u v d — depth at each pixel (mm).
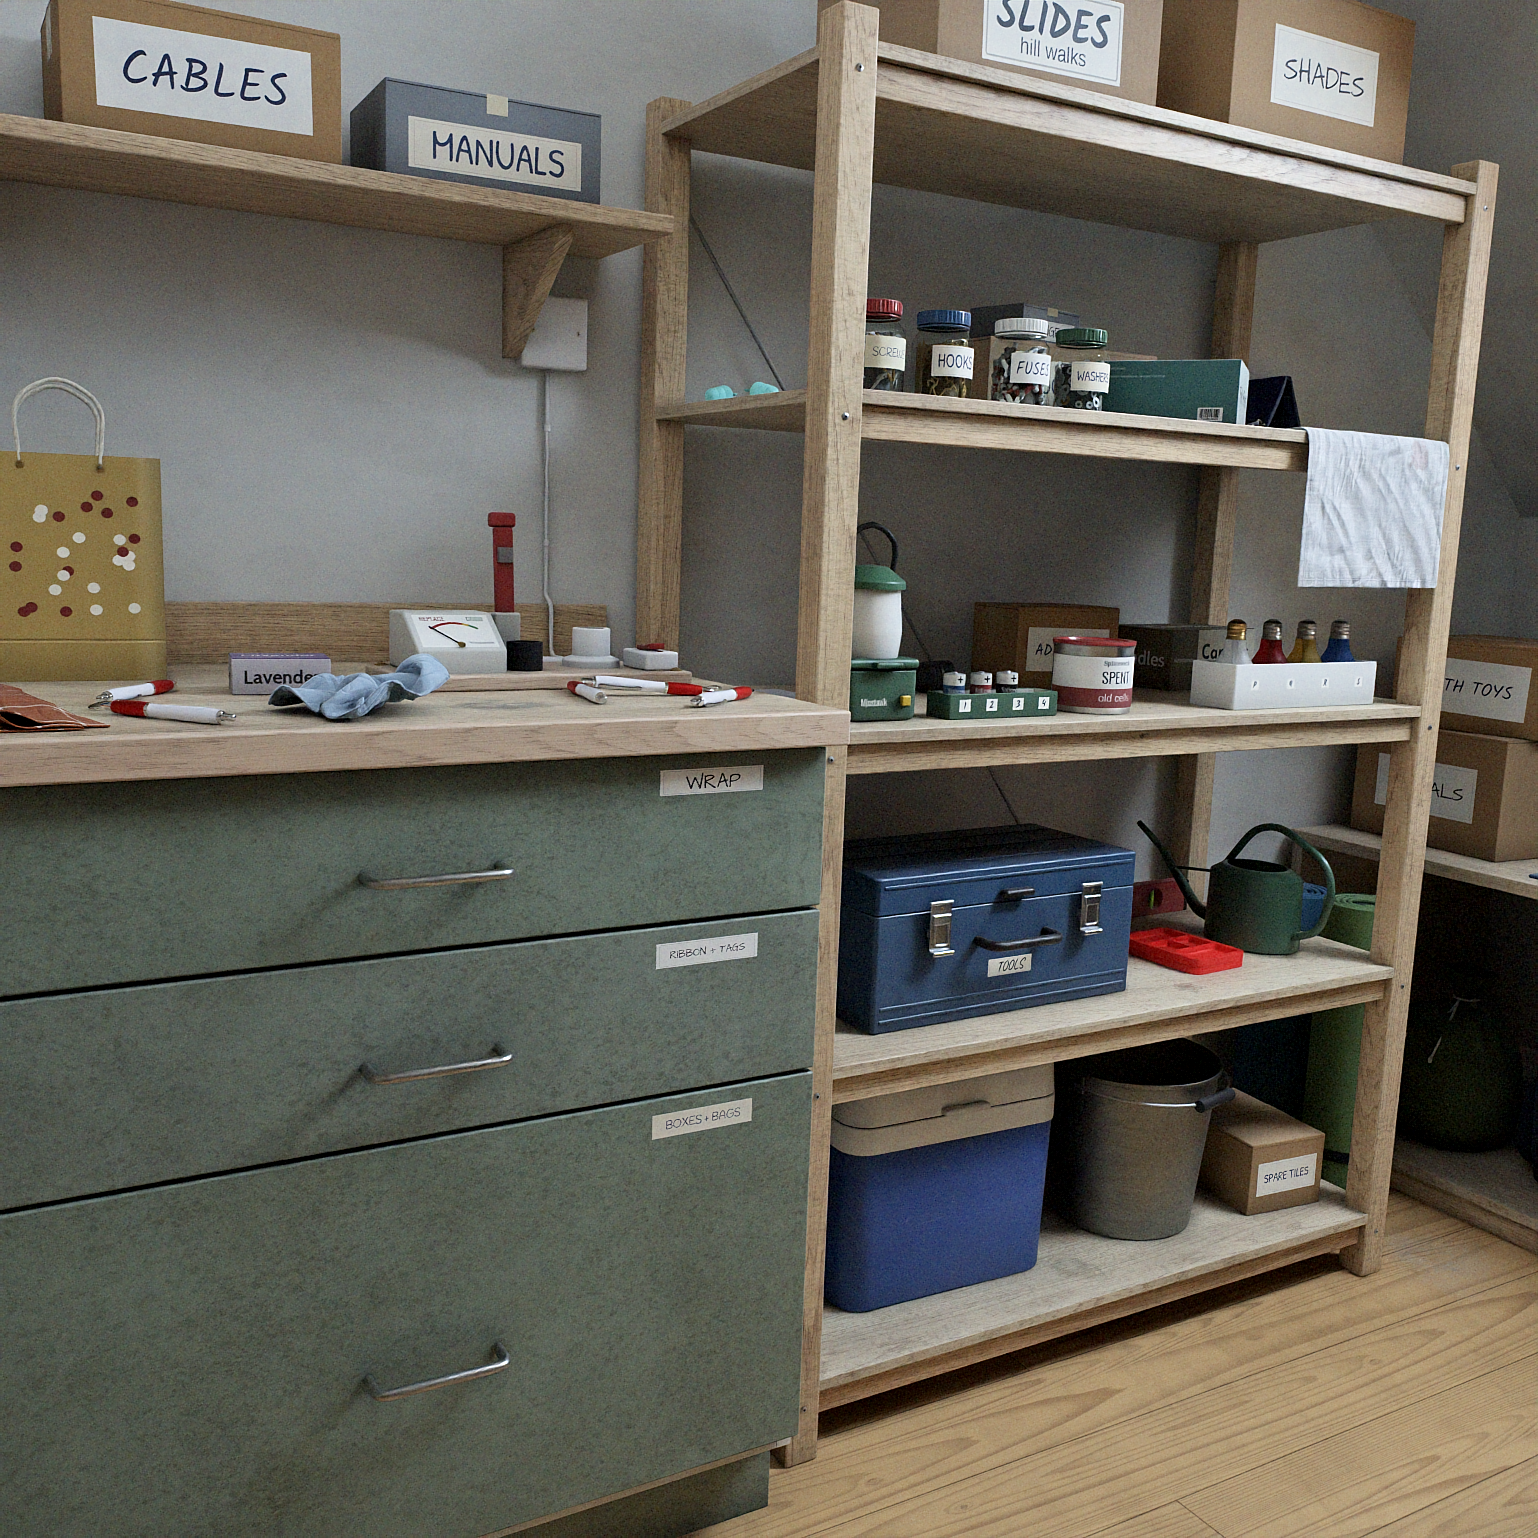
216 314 1655
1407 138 2364
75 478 1442
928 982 1807
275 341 1691
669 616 1924
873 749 1637
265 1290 1260
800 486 2066
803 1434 1724
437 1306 1344
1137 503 2384
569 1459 1440
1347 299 2552
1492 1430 1845
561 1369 1420
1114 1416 1847
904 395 1573
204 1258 1230
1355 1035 2347
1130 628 2225
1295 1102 2527
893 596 1683
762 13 1928
